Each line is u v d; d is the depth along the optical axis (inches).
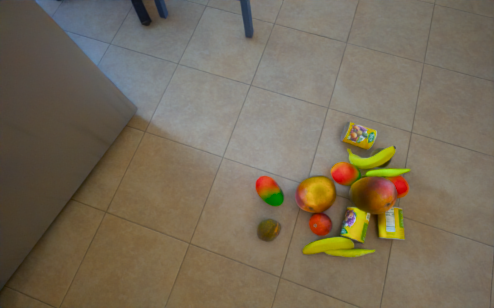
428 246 33.76
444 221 34.61
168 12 45.53
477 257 33.27
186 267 33.59
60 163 30.31
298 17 44.68
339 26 43.98
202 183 36.70
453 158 37.05
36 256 34.32
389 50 42.43
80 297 32.81
